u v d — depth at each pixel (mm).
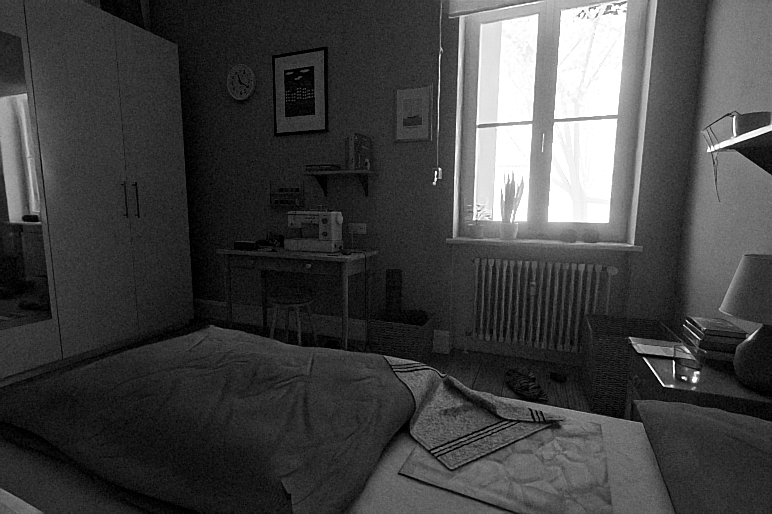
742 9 1624
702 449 707
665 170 2150
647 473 797
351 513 685
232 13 3104
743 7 1617
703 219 1881
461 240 2592
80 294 2484
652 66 2115
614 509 701
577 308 2422
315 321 3144
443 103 2563
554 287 2461
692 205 2027
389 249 2837
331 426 792
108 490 735
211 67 3249
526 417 987
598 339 1912
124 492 698
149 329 2947
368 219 2872
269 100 3072
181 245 3170
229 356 1026
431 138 2615
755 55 1500
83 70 2427
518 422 971
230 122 3244
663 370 1171
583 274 2478
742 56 1600
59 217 2351
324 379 940
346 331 2500
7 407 888
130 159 2736
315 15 2833
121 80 2647
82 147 2447
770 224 1337
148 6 3420
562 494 732
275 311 2641
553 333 2493
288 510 588
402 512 689
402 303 2850
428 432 924
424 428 943
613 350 1895
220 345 1138
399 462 825
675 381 1096
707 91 1926
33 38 2183
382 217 2827
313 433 762
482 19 2577
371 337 2561
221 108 3261
